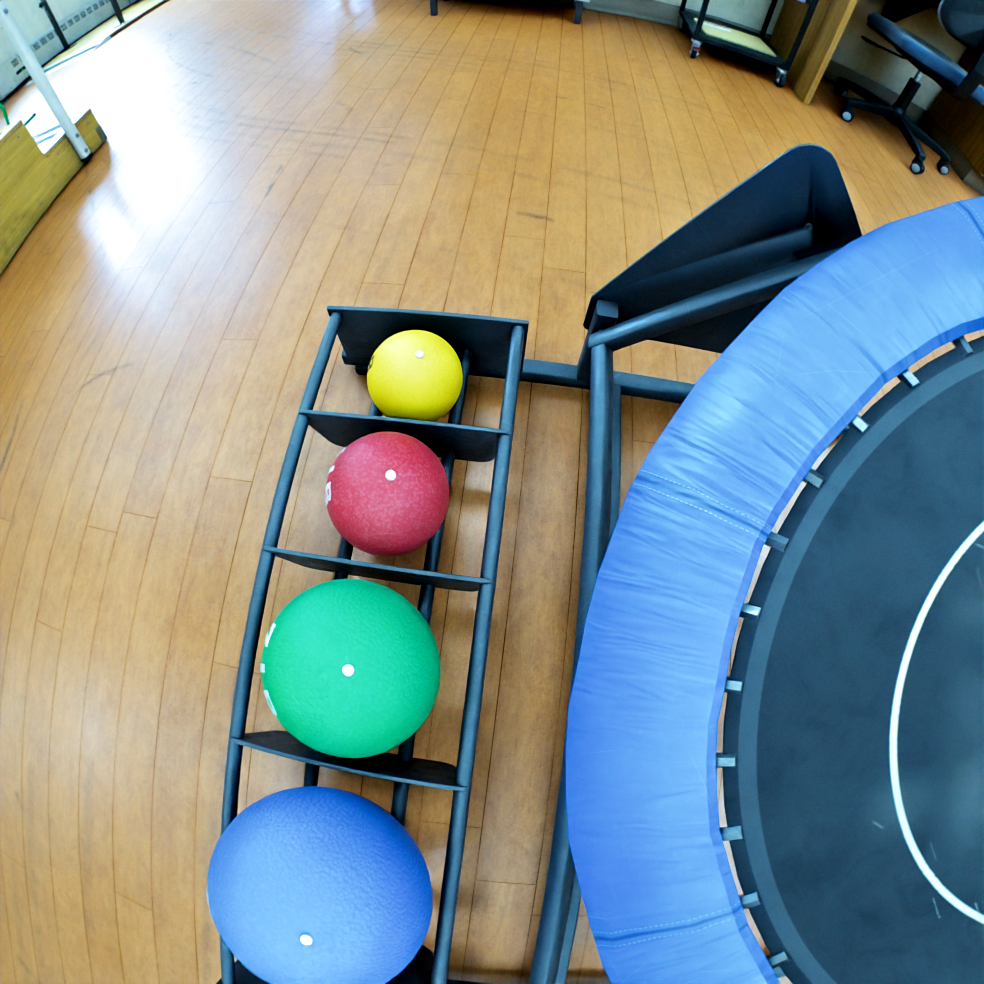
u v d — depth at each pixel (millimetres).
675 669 310
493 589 443
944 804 164
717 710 289
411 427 501
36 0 1312
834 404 286
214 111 1001
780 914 202
